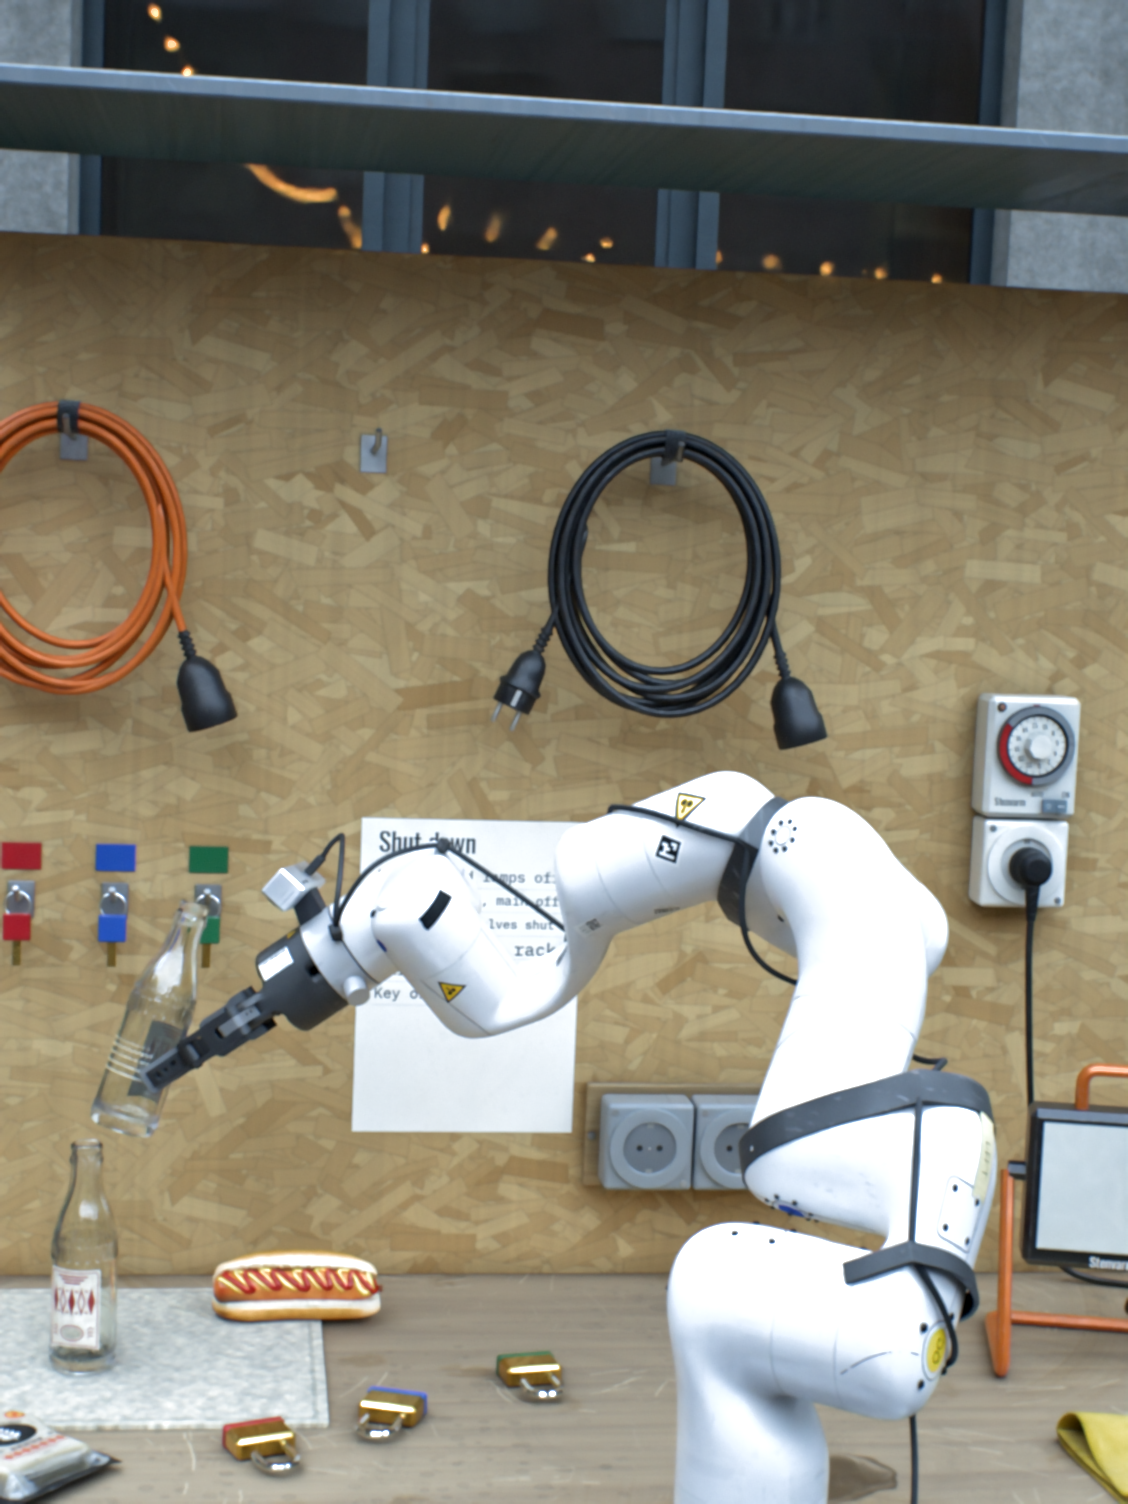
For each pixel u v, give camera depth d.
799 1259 1.382
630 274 2.129
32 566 2.088
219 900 2.141
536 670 2.076
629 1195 2.225
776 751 2.196
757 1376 1.383
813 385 2.163
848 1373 1.339
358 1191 2.190
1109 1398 1.963
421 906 1.725
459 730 2.155
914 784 2.217
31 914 2.120
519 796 2.169
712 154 1.972
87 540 2.092
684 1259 1.417
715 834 1.607
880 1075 1.448
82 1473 1.707
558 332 2.126
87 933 2.131
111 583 2.099
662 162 2.028
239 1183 2.175
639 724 2.176
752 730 2.191
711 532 2.165
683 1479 1.416
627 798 2.183
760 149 1.934
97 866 2.124
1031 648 2.218
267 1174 2.177
